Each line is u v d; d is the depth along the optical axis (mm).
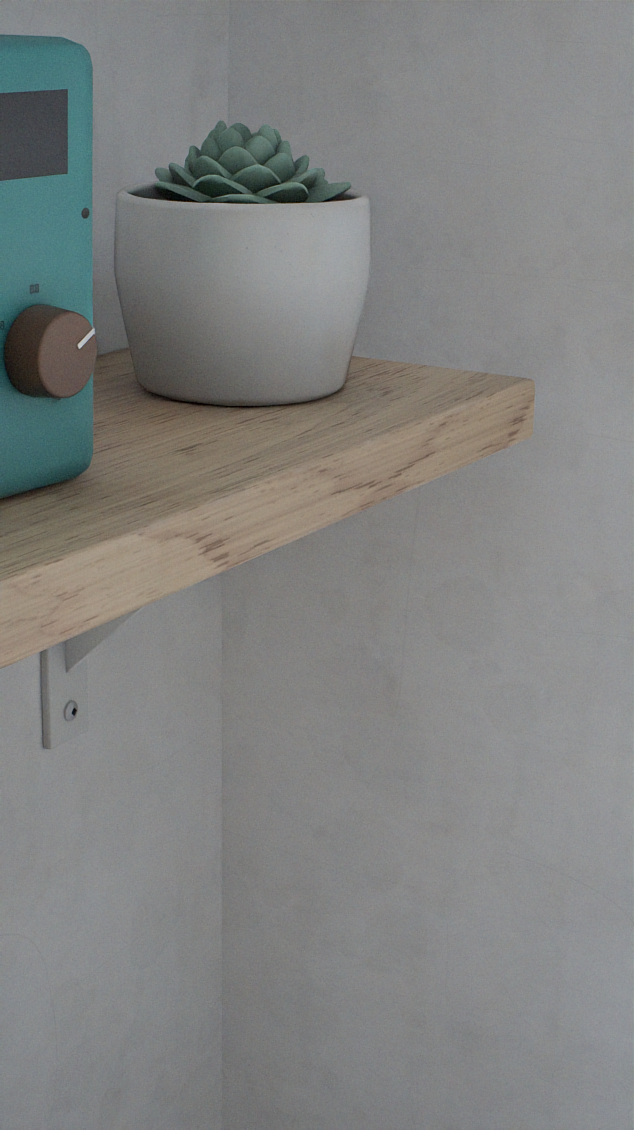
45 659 747
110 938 820
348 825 856
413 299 785
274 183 661
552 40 736
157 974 857
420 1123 877
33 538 511
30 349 523
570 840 812
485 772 821
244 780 874
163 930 856
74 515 533
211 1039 906
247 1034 907
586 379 762
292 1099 905
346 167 784
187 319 653
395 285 787
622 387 756
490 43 746
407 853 847
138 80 745
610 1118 835
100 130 730
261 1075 909
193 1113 901
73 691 764
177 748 844
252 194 656
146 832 832
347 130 780
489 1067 855
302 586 838
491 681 810
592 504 773
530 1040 842
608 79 730
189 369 661
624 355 753
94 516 533
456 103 758
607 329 753
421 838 842
